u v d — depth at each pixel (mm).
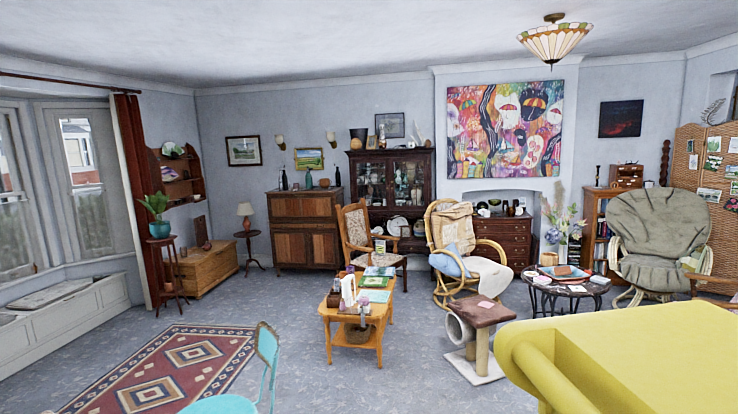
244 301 4310
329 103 4820
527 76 4053
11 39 2464
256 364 3087
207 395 2728
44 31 2330
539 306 3856
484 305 2844
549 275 3057
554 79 4010
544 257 3330
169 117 4683
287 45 2963
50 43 2598
